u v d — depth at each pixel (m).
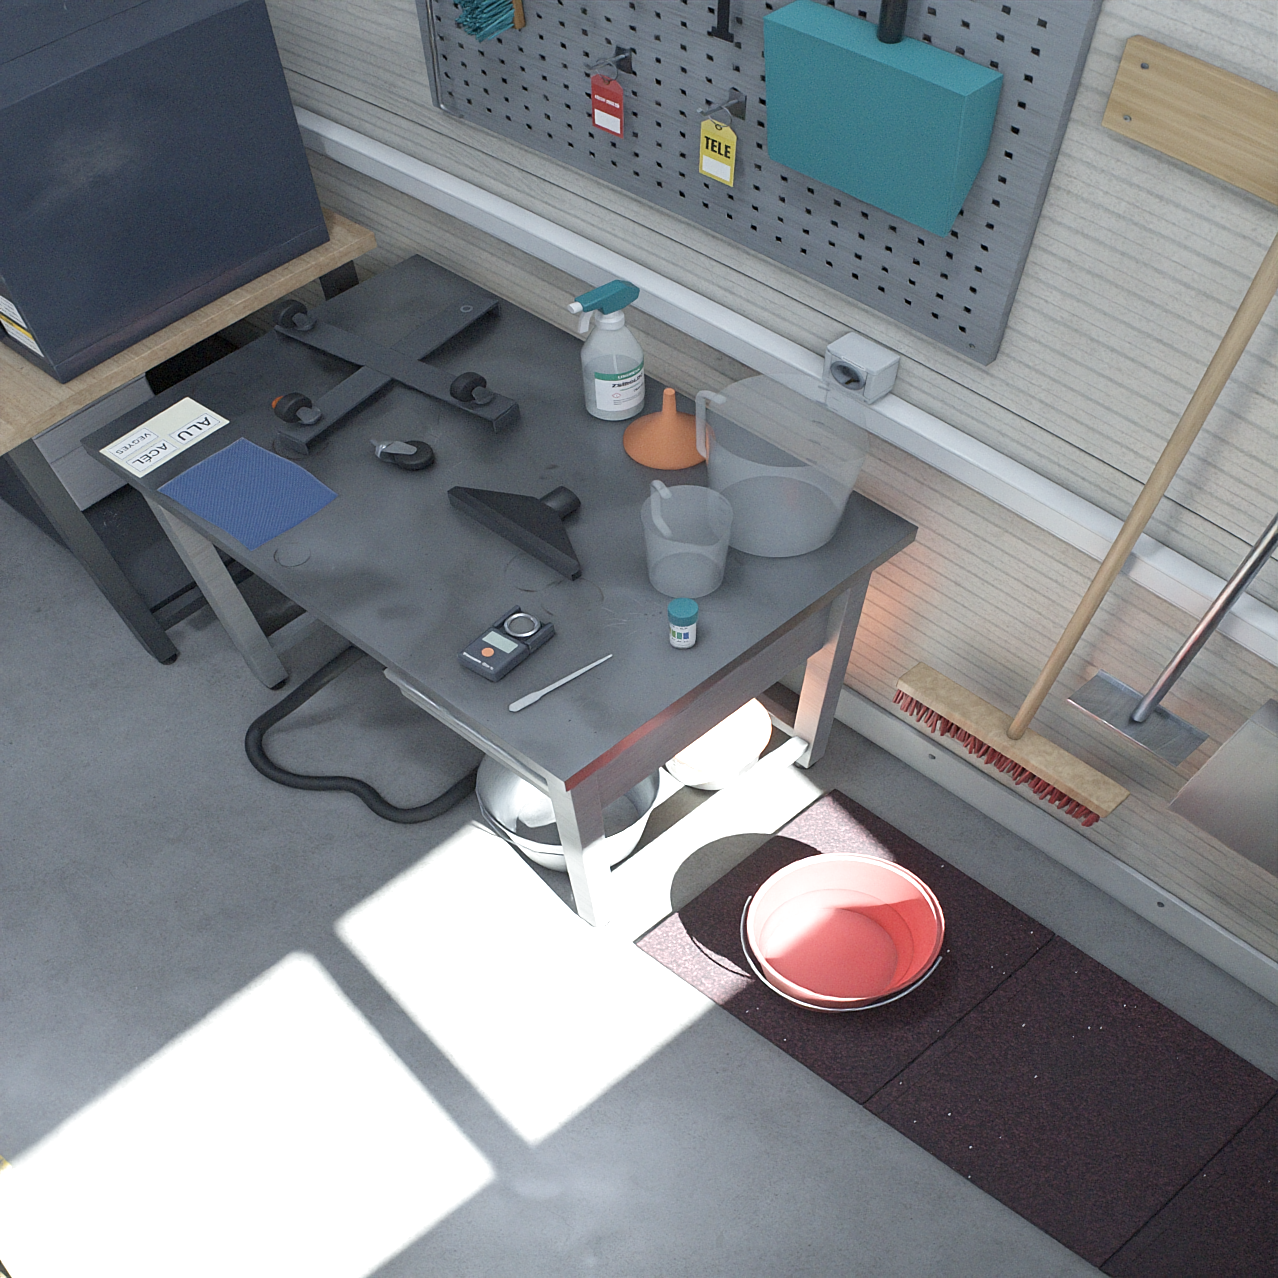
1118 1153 2.351
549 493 1.877
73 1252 2.263
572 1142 2.377
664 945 2.526
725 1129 2.390
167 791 2.681
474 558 1.869
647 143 1.664
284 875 2.602
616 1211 2.321
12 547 2.957
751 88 1.464
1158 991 2.510
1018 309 1.534
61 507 2.236
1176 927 2.518
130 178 1.789
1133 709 1.953
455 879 2.603
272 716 2.650
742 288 1.837
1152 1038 2.448
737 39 1.407
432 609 1.831
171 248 1.953
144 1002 2.482
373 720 2.757
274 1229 2.295
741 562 1.869
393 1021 2.474
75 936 2.539
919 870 2.598
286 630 2.681
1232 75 1.083
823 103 1.346
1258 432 1.448
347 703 2.775
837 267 1.647
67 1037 2.447
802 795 2.689
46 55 1.602
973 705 2.242
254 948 2.534
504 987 2.506
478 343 2.058
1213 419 1.478
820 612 2.077
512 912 2.574
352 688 2.791
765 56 1.330
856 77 1.279
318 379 2.024
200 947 2.533
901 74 1.236
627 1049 2.456
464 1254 2.283
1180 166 1.218
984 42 1.210
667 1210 2.323
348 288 2.300
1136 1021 2.463
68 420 2.561
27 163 1.647
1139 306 1.410
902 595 2.241
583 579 1.854
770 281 1.785
